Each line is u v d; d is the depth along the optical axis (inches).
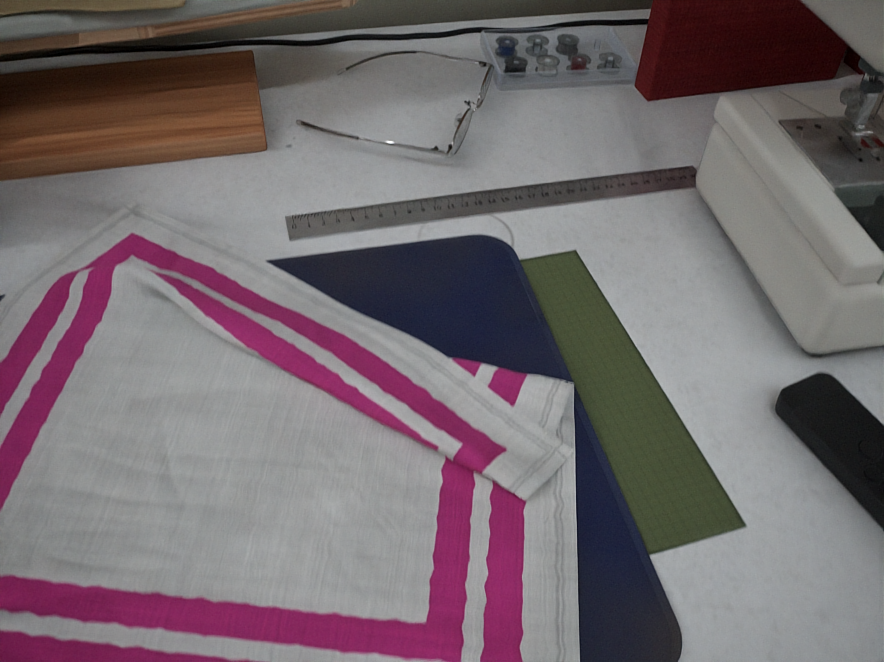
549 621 14.82
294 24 30.12
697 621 15.07
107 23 21.18
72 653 14.06
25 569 15.09
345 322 19.47
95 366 18.52
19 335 19.07
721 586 15.56
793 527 16.49
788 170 19.23
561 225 22.78
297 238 21.96
